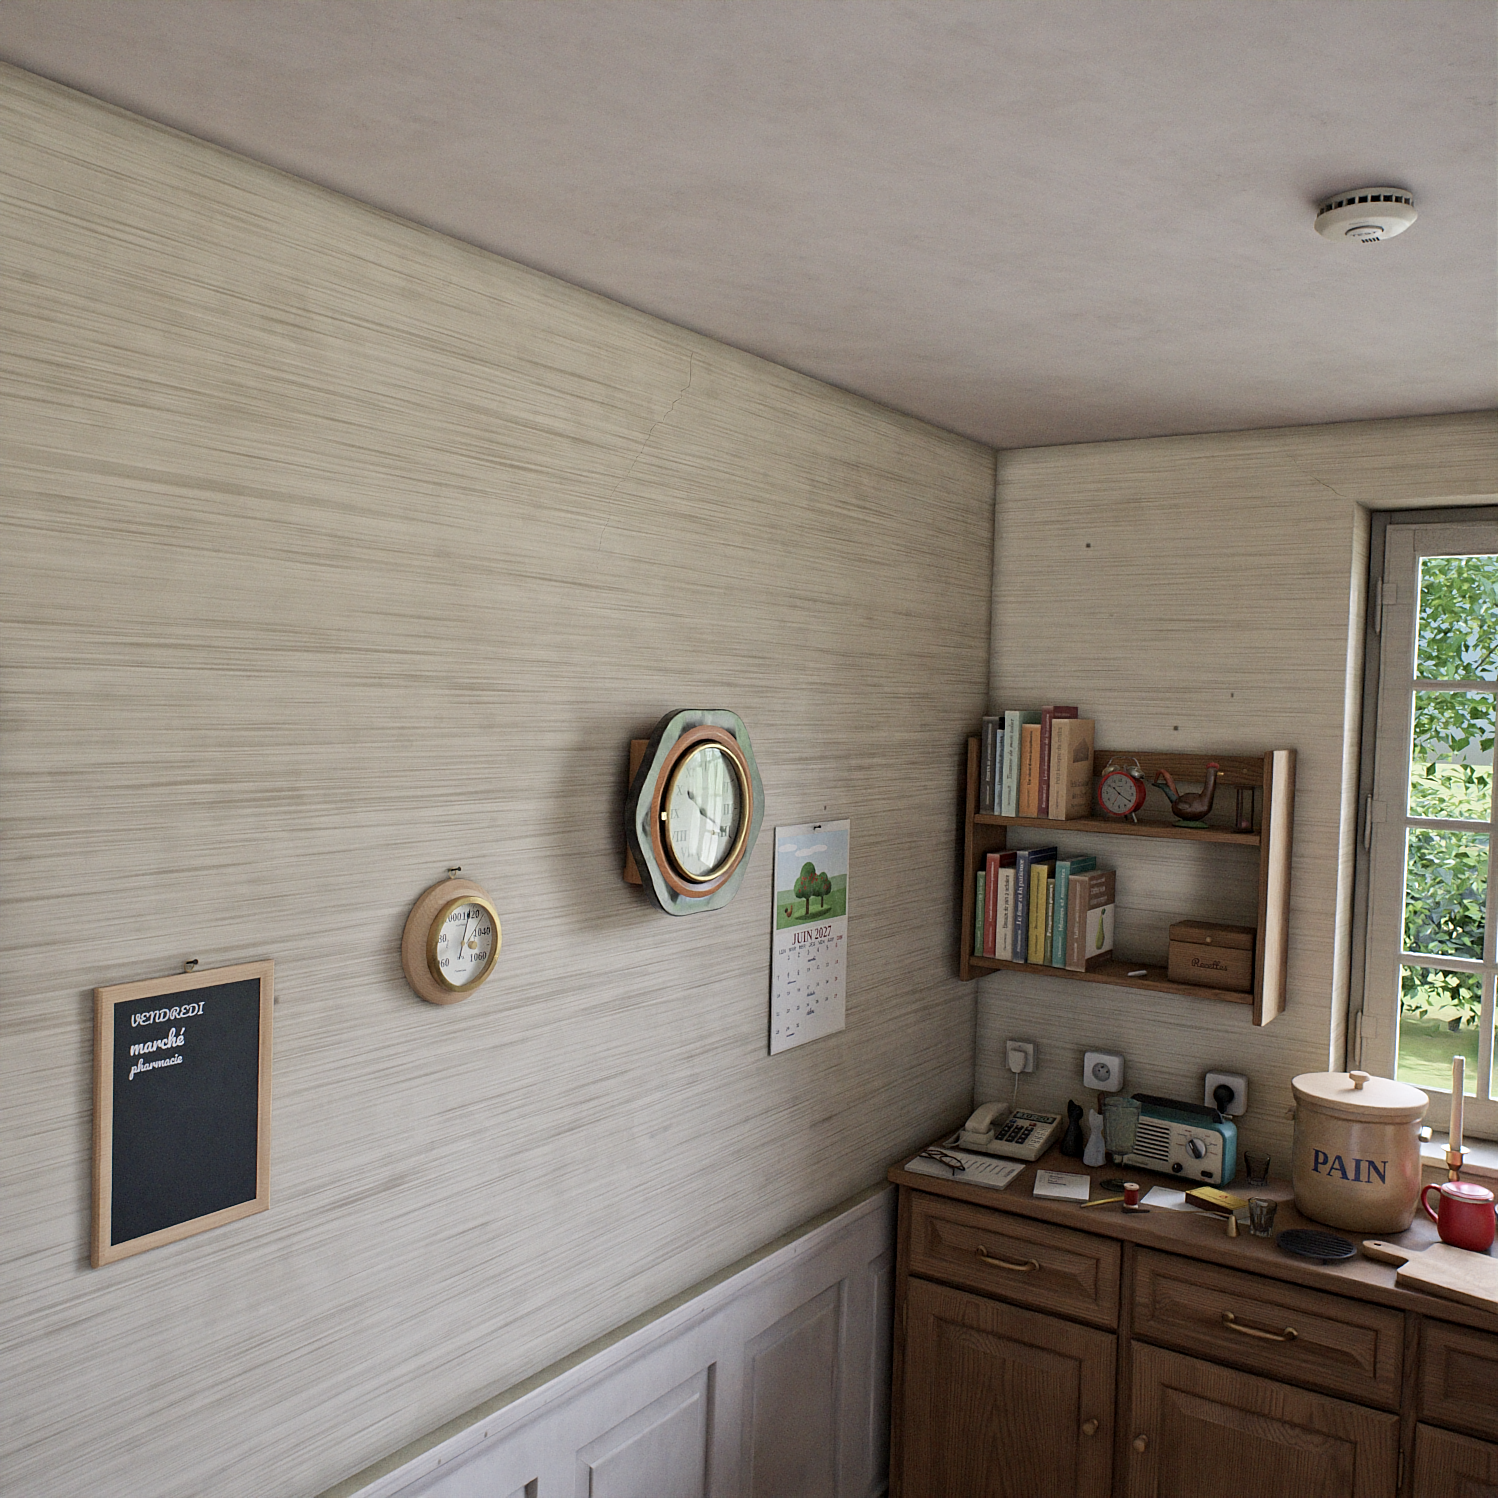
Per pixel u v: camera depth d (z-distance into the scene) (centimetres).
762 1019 256.4
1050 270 191.7
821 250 185.9
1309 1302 245.5
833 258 189.2
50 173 140.4
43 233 140.1
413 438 181.1
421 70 135.2
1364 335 220.0
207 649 157.6
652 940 228.0
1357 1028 300.4
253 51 132.3
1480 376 244.3
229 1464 165.2
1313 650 290.3
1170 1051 308.4
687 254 189.3
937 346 234.3
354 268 172.1
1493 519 286.0
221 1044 160.7
